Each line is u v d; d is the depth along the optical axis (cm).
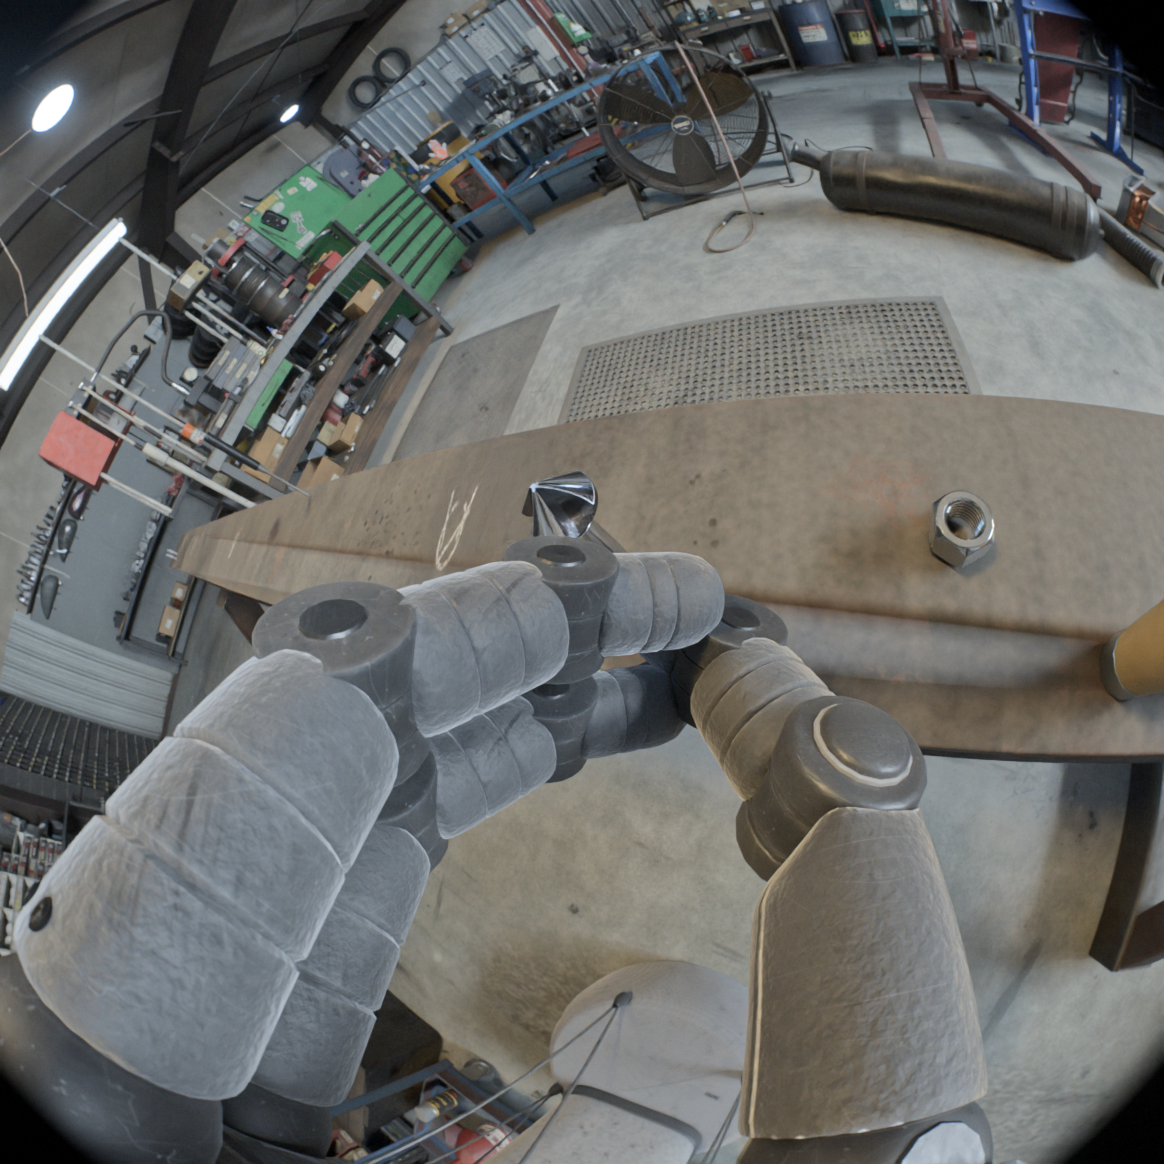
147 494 365.7
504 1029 85.5
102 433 115.2
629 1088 52.2
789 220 144.9
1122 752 6.4
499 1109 59.6
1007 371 79.0
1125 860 28.7
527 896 101.7
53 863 93.5
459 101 391.9
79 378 266.6
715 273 153.9
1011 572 11.1
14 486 215.5
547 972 89.2
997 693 10.3
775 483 17.6
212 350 361.5
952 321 92.1
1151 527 7.3
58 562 269.4
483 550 25.5
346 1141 52.5
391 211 229.5
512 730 8.1
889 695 12.5
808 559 15.8
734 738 7.3
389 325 244.6
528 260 255.1
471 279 296.9
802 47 205.9
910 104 133.8
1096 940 25.6
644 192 214.2
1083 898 33.6
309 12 149.9
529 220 301.5
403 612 5.6
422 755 6.0
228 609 112.3
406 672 5.3
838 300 117.7
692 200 183.4
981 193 73.0
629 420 23.3
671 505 20.0
